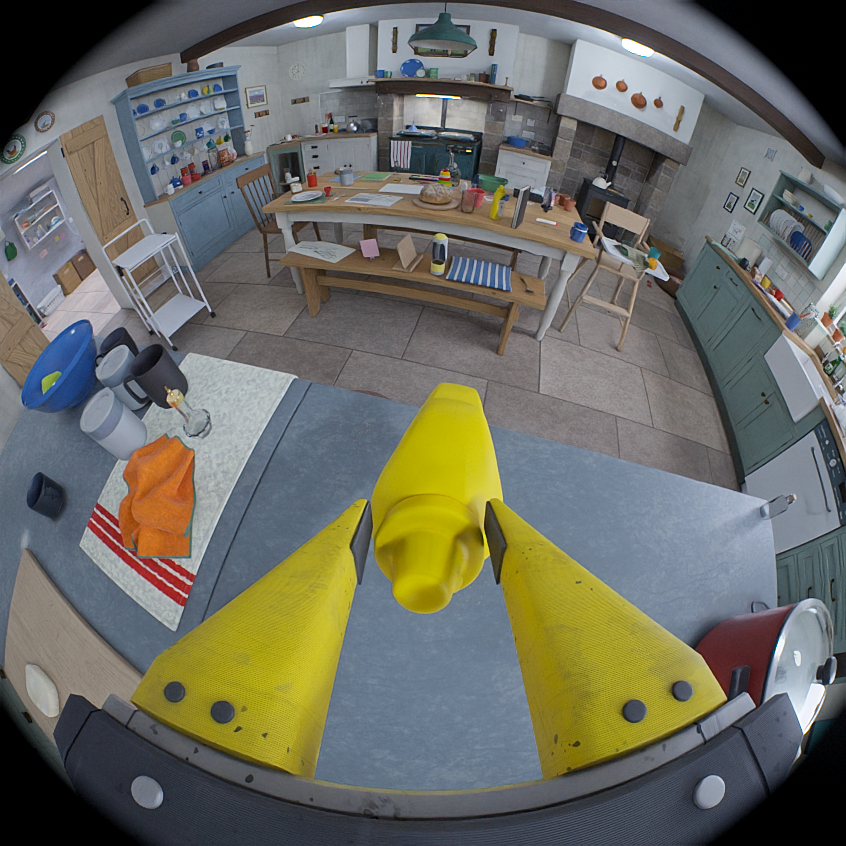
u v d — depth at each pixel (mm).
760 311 1310
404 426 507
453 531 101
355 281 1821
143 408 497
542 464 483
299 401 524
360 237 2702
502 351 1865
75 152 702
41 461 395
